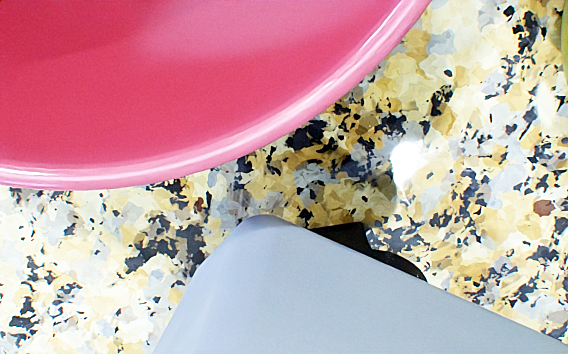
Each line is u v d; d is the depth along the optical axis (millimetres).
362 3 93
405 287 123
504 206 200
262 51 107
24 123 97
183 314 117
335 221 201
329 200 199
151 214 200
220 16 132
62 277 206
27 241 202
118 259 204
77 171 89
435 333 117
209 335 96
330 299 110
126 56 121
